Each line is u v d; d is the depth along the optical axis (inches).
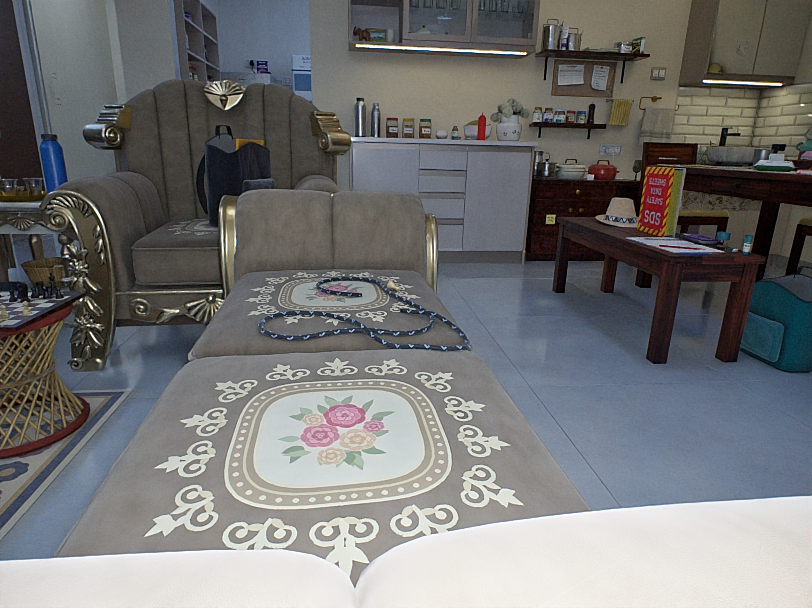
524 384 74.43
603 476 53.77
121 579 6.84
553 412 66.67
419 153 140.11
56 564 7.45
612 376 77.83
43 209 68.00
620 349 88.58
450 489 20.49
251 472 21.44
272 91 94.98
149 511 19.16
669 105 161.41
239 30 233.74
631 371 79.78
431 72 151.01
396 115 153.38
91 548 17.62
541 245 154.58
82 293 61.17
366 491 20.29
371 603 6.98
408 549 7.98
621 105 157.35
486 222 147.47
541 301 115.60
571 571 6.76
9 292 57.08
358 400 27.81
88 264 71.06
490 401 28.35
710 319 105.97
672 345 91.05
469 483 20.94
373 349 37.50
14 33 180.79
